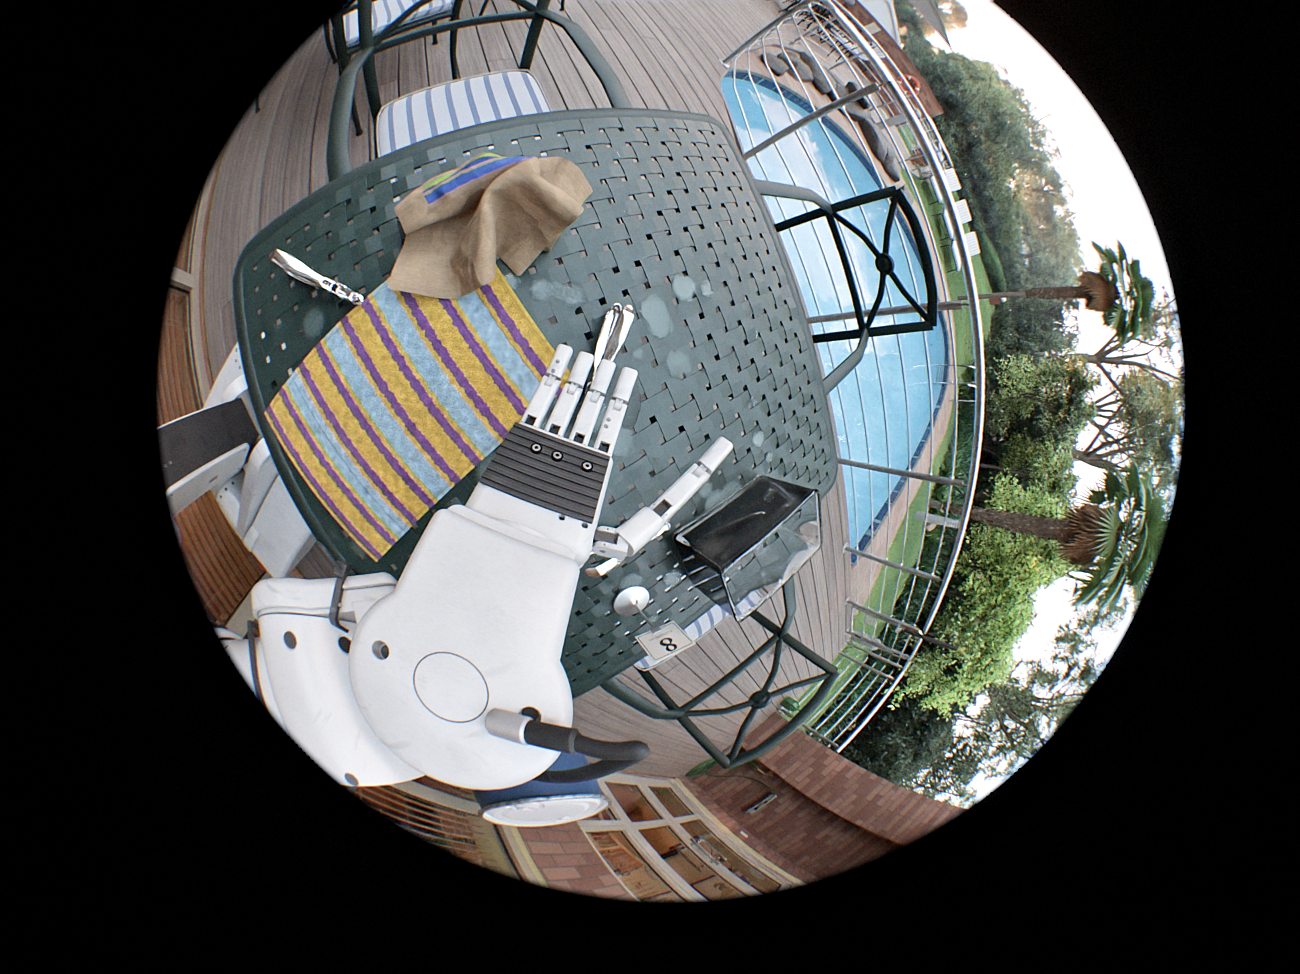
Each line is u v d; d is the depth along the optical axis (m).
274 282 0.137
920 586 4.470
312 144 0.332
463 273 0.256
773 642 0.772
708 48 1.306
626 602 0.401
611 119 0.353
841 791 0.854
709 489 0.475
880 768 2.118
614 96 0.416
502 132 0.276
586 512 0.172
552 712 0.058
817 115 0.934
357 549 0.215
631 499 0.409
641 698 0.503
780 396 0.554
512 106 0.458
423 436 0.268
